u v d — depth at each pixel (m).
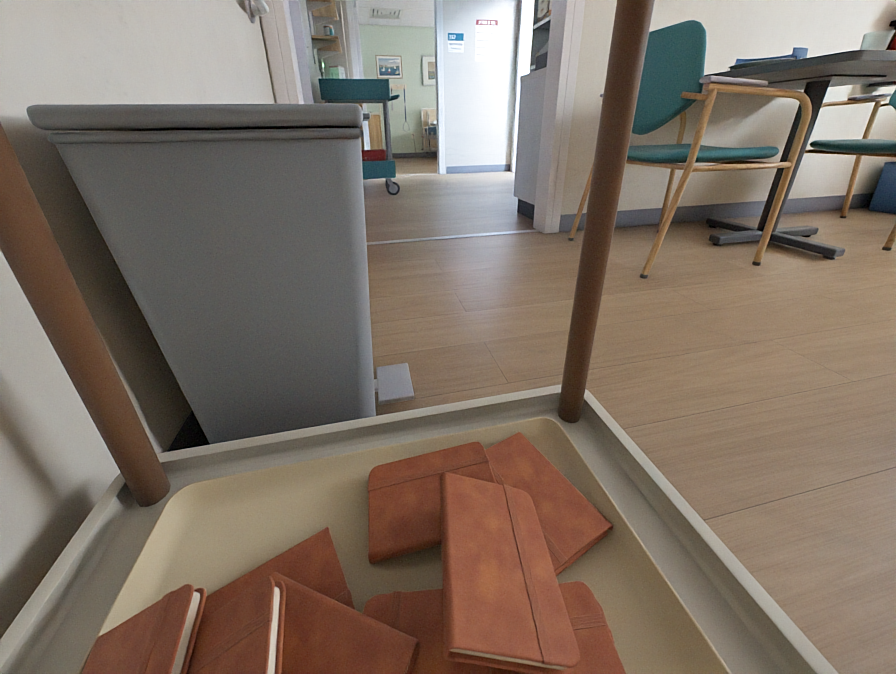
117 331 0.463
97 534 0.325
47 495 0.348
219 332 0.453
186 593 0.231
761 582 0.454
